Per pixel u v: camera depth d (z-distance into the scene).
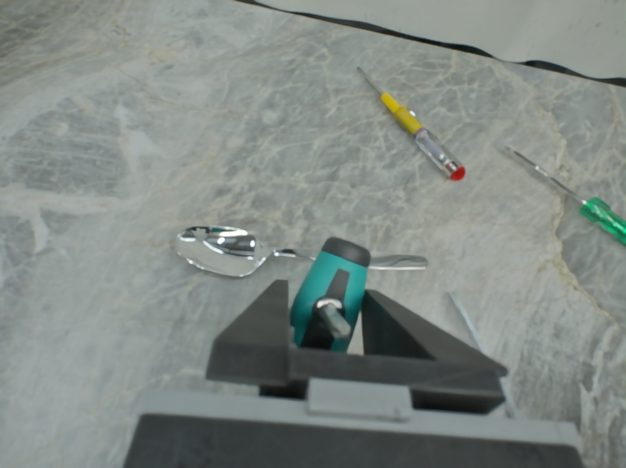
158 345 0.271
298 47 0.453
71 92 0.387
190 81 0.409
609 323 0.308
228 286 0.297
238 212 0.332
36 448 0.235
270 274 0.305
